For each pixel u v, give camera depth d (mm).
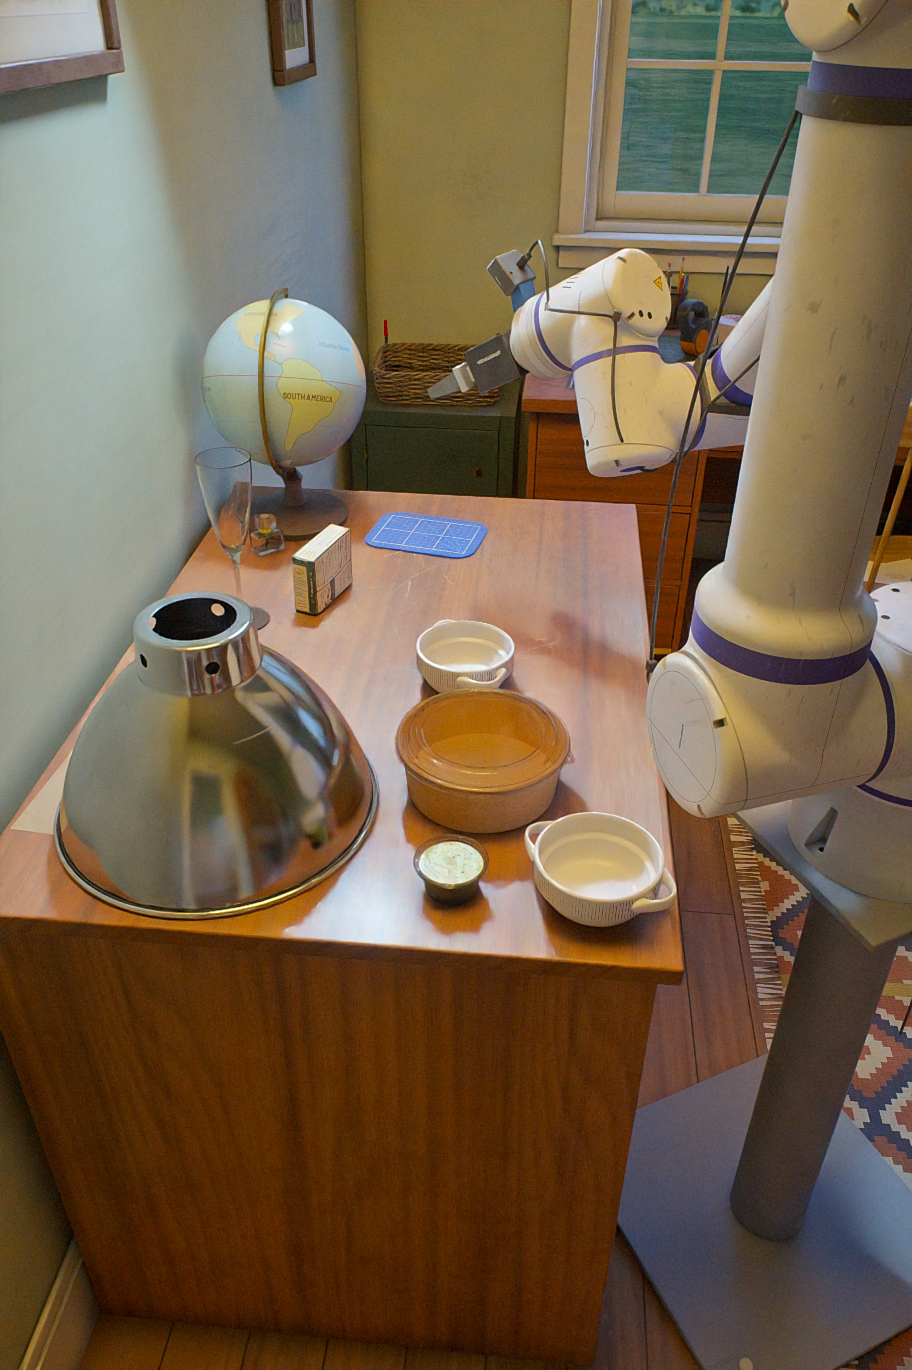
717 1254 1512
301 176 2229
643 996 992
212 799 969
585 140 2765
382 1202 1229
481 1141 1144
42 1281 1303
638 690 1322
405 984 1014
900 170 683
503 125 2778
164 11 1439
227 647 972
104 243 1297
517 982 998
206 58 1614
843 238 715
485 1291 1319
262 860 992
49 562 1204
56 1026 1102
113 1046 1112
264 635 1422
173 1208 1280
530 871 1049
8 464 1100
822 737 927
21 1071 1152
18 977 1063
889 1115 1717
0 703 1114
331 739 1057
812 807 1129
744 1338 1419
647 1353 1417
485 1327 1370
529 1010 1018
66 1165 1249
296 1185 1226
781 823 1185
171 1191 1259
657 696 1019
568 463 2505
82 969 1047
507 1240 1249
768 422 813
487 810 1070
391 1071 1091
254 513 1702
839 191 704
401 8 2654
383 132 2813
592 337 1157
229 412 1525
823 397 773
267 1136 1177
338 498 1773
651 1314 1459
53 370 1186
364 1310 1375
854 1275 1490
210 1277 1365
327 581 1462
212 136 1662
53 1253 1330
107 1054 1121
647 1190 1592
